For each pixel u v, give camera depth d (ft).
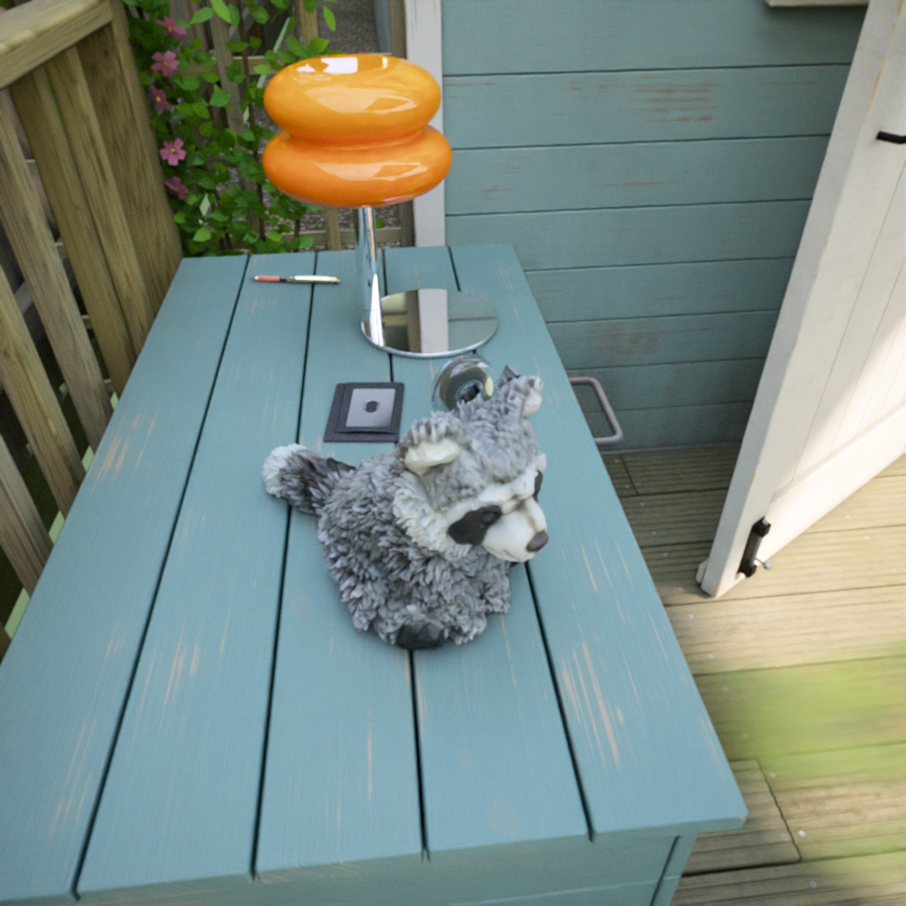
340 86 2.399
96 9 3.015
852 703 3.783
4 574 4.213
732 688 3.852
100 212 3.286
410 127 2.510
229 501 2.313
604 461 5.339
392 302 3.318
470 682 1.793
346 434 2.561
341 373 2.897
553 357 2.982
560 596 2.003
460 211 4.211
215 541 2.175
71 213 2.896
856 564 4.547
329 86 2.401
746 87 3.964
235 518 2.252
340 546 1.907
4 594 4.198
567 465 2.442
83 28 2.863
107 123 3.481
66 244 2.967
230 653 1.864
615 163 4.138
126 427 2.625
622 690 1.773
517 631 1.912
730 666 3.964
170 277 3.970
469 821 1.531
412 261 3.721
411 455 1.484
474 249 3.834
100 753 1.654
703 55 3.843
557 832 1.513
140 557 2.127
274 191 3.955
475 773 1.612
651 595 2.003
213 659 1.850
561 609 1.968
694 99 3.973
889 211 3.285
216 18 3.599
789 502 4.260
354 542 1.870
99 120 3.469
